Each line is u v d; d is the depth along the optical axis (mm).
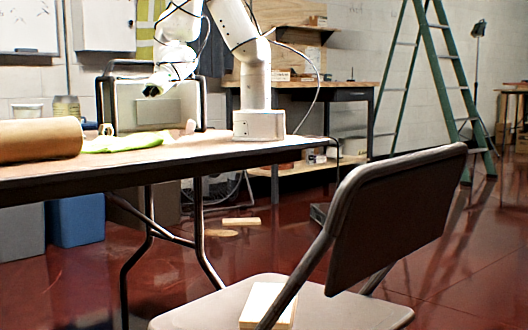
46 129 1092
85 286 2474
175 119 1676
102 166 1048
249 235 3287
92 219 3118
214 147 1335
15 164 1071
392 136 6235
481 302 2268
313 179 5182
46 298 2338
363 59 5688
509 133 8077
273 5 4668
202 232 1572
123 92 1580
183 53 1504
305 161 4788
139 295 2365
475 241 3136
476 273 2612
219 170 1329
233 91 4382
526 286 2442
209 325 1034
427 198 931
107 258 2869
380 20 5826
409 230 911
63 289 2439
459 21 7058
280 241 3159
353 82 4591
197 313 1088
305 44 5005
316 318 1062
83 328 2048
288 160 1507
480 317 2124
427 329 2023
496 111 8163
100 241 3180
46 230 3157
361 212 747
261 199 4304
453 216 3722
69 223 3023
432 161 888
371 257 821
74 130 1135
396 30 5189
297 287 764
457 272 2627
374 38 5785
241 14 1357
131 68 3802
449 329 2022
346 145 5238
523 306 2225
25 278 2581
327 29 4936
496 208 3950
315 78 4382
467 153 1010
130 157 1163
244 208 3951
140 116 1615
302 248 3023
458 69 5256
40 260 2843
